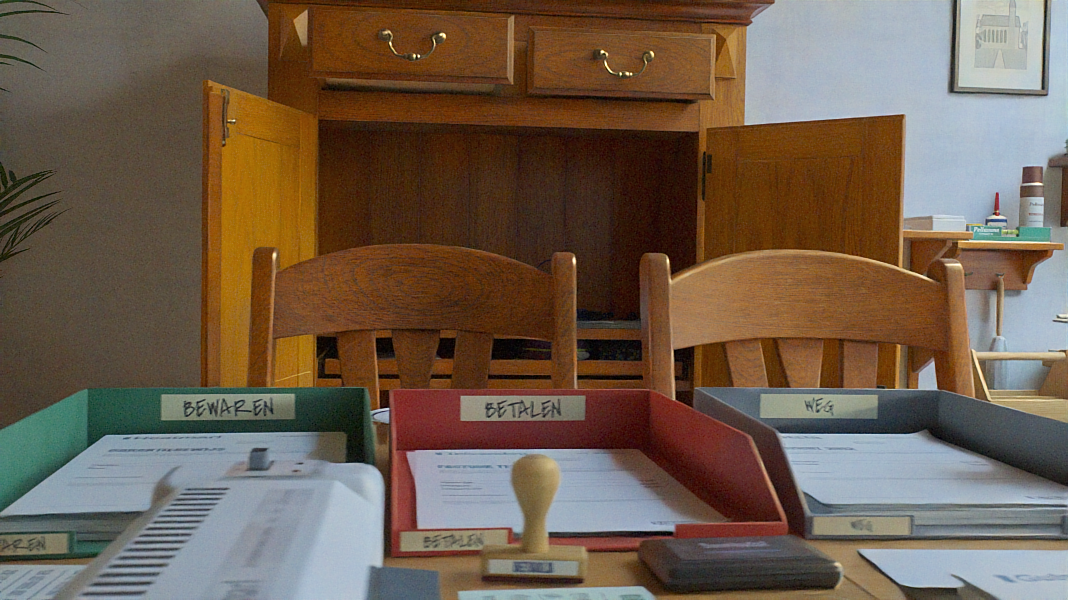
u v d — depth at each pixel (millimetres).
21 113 2480
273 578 358
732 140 2055
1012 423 908
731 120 2119
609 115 2089
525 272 1457
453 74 1856
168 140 2522
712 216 2083
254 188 1775
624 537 676
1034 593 492
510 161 2544
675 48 1993
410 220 2520
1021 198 2702
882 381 1889
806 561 593
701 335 1357
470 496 770
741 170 2048
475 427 984
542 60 1964
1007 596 486
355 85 2026
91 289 2513
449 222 2531
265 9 2196
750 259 1403
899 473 831
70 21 2486
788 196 1991
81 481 733
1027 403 2496
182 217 2532
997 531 709
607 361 2133
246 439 915
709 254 2088
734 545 619
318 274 1436
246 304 1758
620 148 2575
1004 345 2742
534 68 1963
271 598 338
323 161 2491
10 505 658
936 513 721
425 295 1461
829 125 1940
